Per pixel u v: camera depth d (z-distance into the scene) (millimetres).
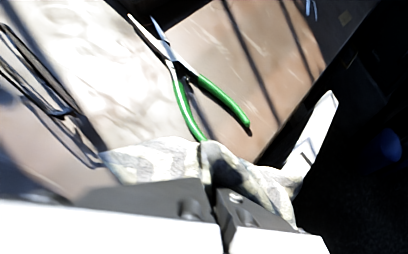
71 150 152
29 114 142
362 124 1230
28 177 140
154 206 51
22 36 143
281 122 256
